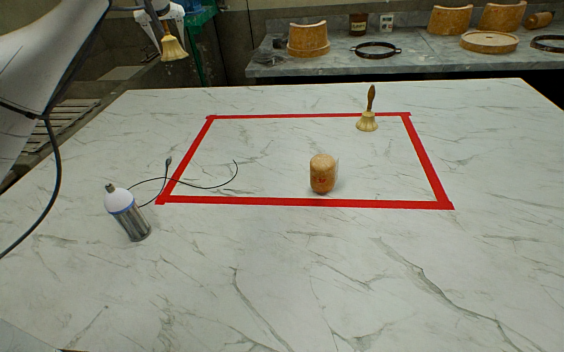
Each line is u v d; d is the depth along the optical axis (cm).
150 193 85.0
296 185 82.8
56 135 115.9
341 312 54.6
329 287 58.6
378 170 85.1
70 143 110.8
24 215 81.8
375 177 82.9
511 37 146.0
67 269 66.8
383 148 93.2
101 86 171.9
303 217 73.4
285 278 60.9
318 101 121.9
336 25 189.0
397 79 198.8
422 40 162.1
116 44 217.9
